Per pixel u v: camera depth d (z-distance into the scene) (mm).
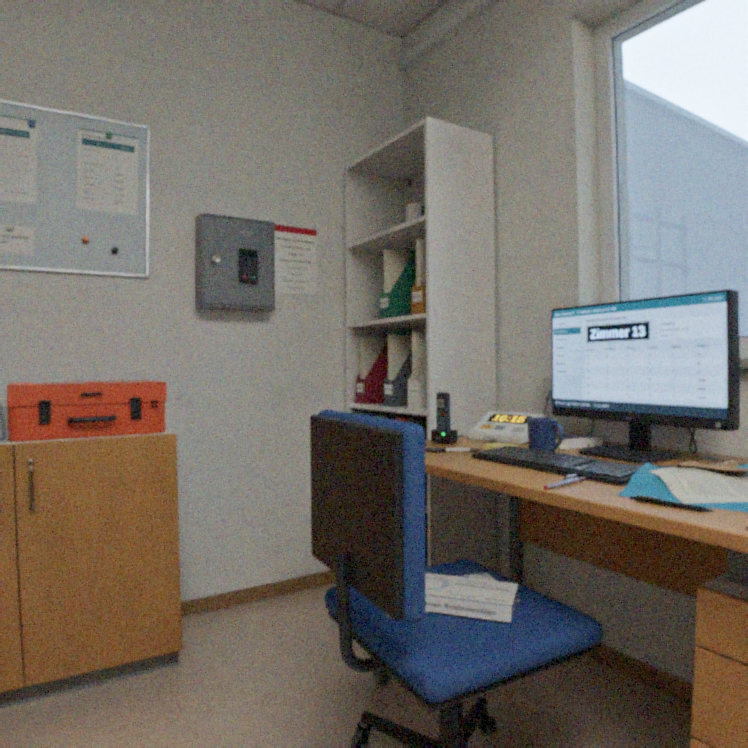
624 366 1477
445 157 2050
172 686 1662
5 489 1479
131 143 2042
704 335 1286
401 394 2278
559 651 1029
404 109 2712
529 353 2057
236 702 1585
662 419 1383
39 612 1519
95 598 1599
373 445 970
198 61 2185
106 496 1618
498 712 1528
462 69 2346
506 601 1102
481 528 2148
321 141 2483
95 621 1598
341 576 1055
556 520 1839
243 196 2291
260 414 2333
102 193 1990
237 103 2274
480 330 2142
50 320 1914
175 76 2137
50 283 1914
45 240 1893
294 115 2412
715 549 1397
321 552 1183
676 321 1347
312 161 2460
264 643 1943
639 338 1436
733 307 1236
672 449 1562
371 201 2587
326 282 2499
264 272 2236
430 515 2013
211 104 2216
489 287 2168
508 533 2153
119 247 2024
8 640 1476
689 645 1542
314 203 2466
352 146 2570
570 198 1889
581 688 1634
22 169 1851
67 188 1928
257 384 2326
